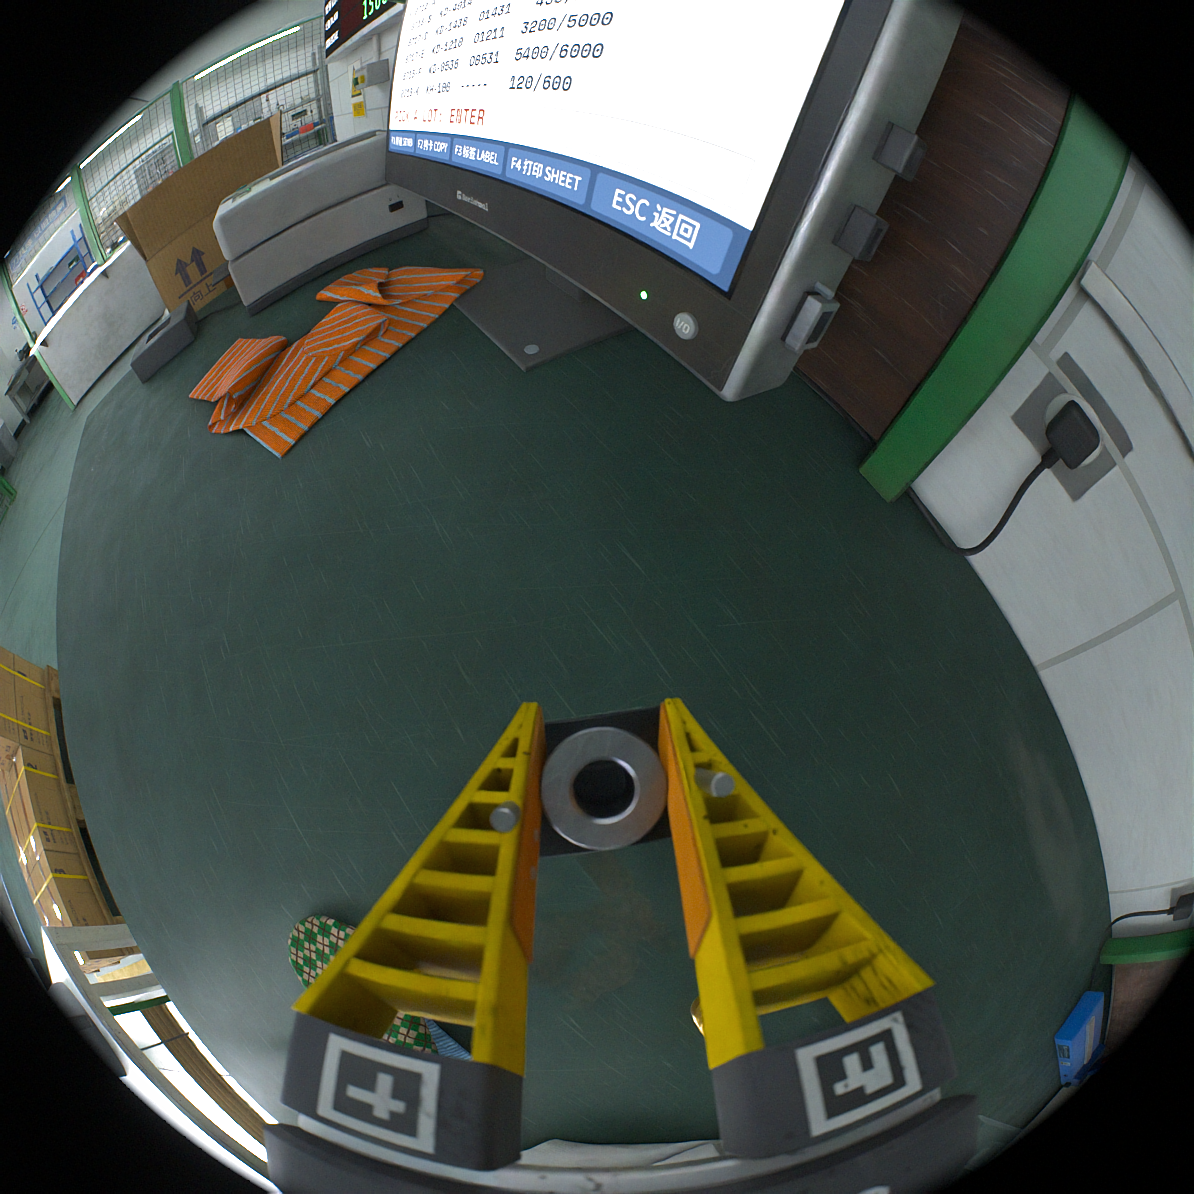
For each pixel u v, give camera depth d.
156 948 0.129
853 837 0.225
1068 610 0.226
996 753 0.246
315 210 0.318
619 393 0.335
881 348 0.248
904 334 0.225
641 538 0.289
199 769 0.205
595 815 0.112
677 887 0.213
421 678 0.247
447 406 0.321
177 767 0.202
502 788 0.104
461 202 0.254
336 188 0.309
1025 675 0.271
